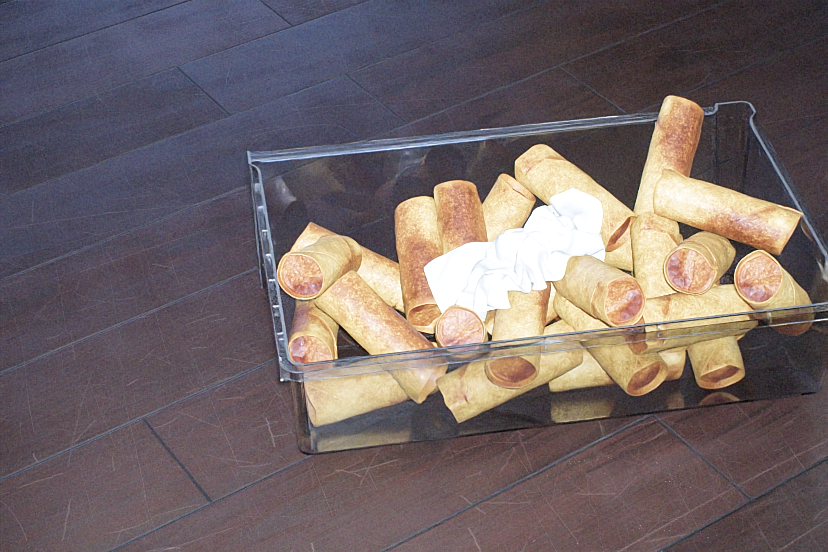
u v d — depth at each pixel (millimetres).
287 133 1870
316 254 1468
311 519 1420
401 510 1426
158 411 1526
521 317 1439
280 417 1517
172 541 1403
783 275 1389
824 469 1457
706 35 2020
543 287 1475
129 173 1815
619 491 1440
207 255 1702
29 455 1484
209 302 1644
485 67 1971
